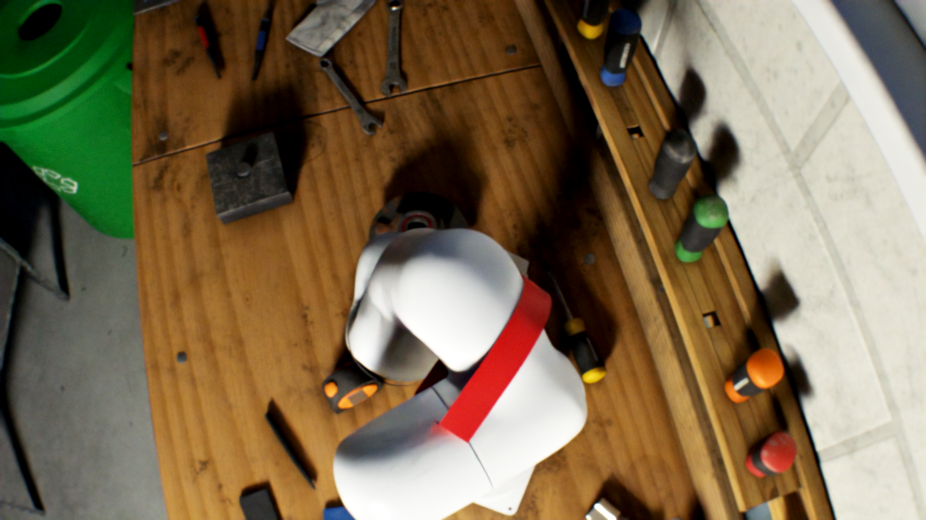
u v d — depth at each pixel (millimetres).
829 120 469
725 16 577
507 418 436
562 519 856
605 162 956
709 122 668
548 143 1075
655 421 902
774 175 570
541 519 857
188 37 1191
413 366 559
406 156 1072
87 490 1729
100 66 1412
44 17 1723
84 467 1756
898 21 349
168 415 920
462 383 449
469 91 1118
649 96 747
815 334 555
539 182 1049
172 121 1116
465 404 429
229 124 1108
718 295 654
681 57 689
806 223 536
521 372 437
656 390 919
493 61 1141
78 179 1663
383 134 1089
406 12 1191
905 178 325
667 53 719
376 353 560
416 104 1110
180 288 995
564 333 955
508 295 441
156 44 1189
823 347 545
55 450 1774
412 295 446
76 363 1880
